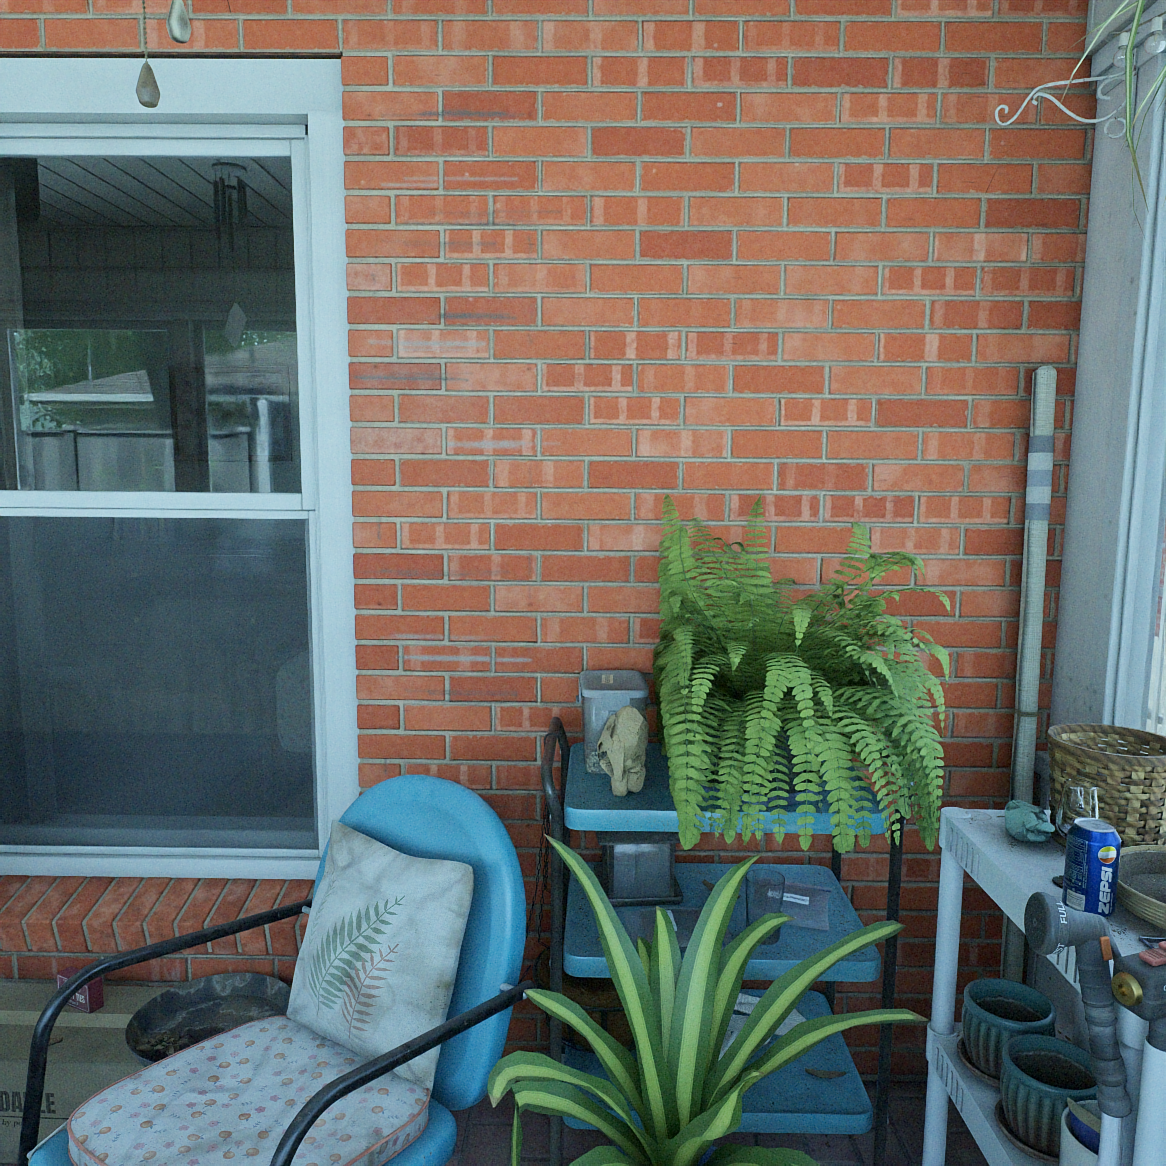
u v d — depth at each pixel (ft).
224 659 7.421
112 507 7.255
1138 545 5.952
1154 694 5.789
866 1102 5.863
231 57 6.427
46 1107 6.272
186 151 6.902
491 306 6.557
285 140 6.883
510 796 7.029
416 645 6.890
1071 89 6.323
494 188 6.451
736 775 4.764
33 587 7.492
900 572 6.765
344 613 7.092
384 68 6.358
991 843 4.780
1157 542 5.775
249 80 6.491
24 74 6.488
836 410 6.619
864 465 6.669
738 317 6.544
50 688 7.472
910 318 6.529
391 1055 4.271
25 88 6.549
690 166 6.417
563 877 6.946
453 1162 6.399
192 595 7.356
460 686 6.922
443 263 6.526
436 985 5.096
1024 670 6.634
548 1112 4.499
